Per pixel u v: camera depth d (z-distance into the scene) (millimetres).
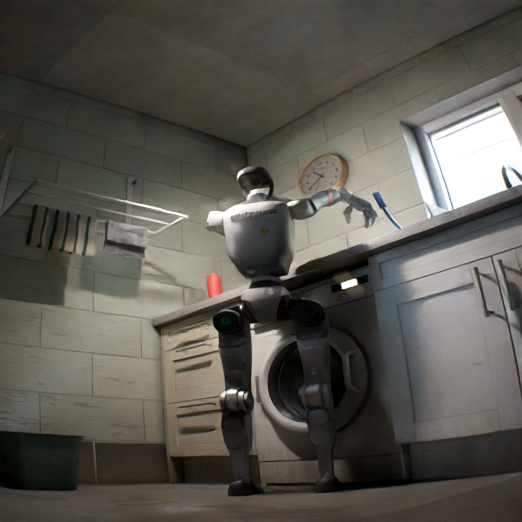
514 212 1457
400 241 1695
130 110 3010
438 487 1227
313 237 2868
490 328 1427
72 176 2597
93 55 2525
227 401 1625
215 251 2986
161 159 3010
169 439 2312
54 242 2112
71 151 2648
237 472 1555
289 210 1879
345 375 1663
